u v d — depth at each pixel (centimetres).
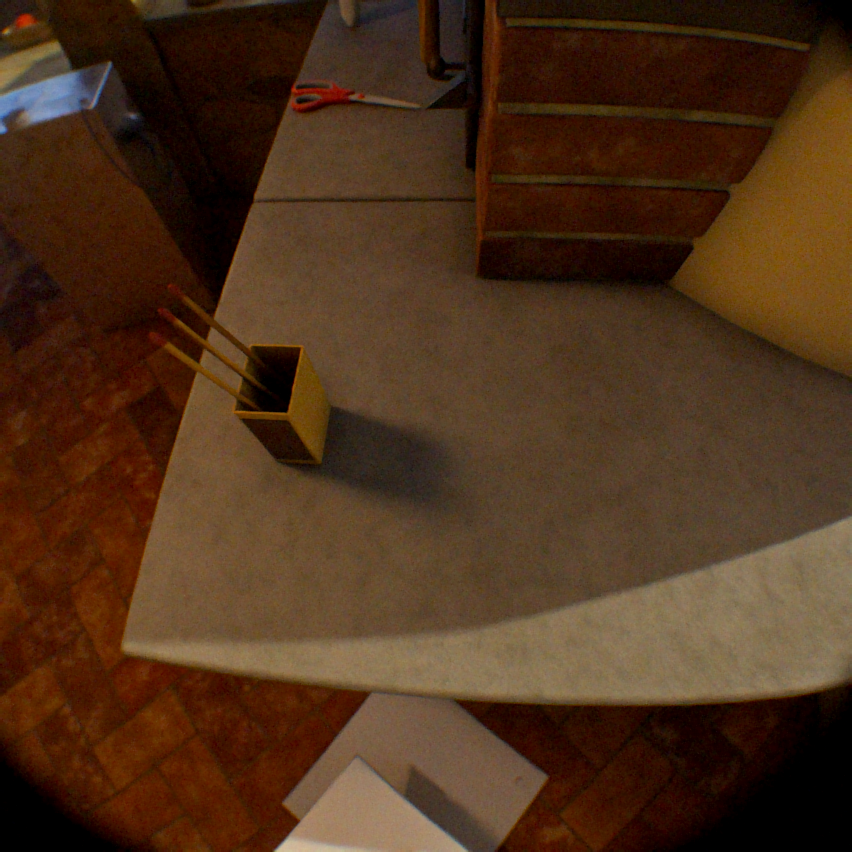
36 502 146.2
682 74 32.1
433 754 107.5
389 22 85.8
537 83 34.2
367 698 114.7
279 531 41.6
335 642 37.0
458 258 55.6
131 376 167.7
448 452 44.2
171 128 181.8
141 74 161.7
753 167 38.0
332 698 116.0
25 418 162.2
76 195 128.1
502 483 42.4
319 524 41.7
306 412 39.0
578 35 30.8
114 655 123.0
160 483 147.4
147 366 169.5
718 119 35.1
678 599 36.6
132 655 37.3
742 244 42.9
